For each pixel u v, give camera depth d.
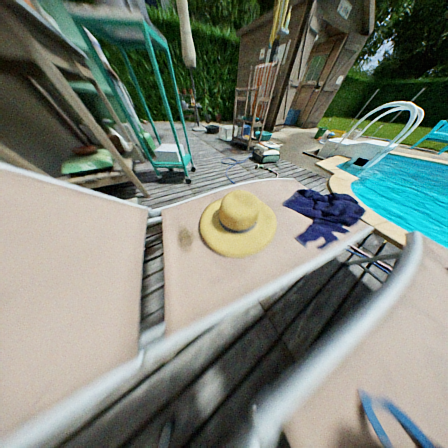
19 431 0.117
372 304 0.257
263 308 0.496
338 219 0.406
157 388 0.347
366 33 2.756
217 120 4.309
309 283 0.569
